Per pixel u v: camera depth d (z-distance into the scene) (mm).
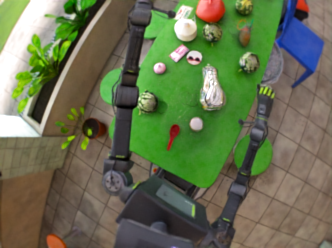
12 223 1345
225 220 621
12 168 1137
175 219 522
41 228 1972
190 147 925
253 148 745
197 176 911
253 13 886
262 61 872
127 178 610
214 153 902
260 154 1133
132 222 364
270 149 1118
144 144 968
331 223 1274
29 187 1544
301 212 1398
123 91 620
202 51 936
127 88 627
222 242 518
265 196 1502
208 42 932
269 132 1532
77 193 1858
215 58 921
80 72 1550
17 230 1447
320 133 1409
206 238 525
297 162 1454
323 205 1336
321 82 1420
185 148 929
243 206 1539
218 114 907
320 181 1375
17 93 1202
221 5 823
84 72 1604
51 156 1636
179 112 943
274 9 858
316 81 1435
